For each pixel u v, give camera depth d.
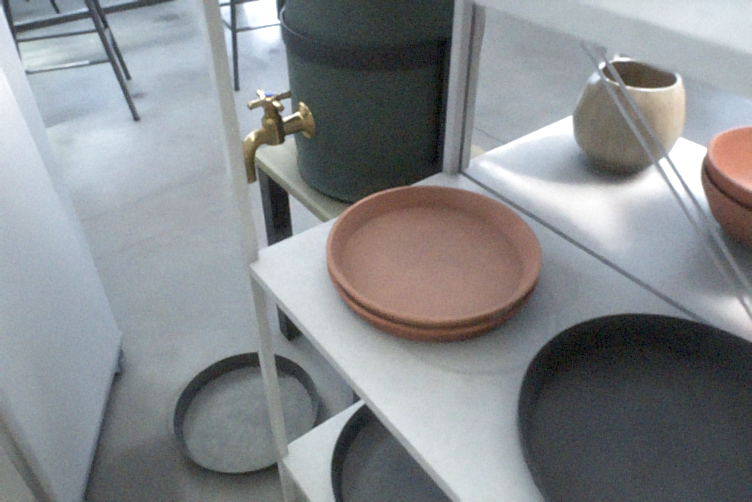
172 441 1.185
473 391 0.590
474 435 0.552
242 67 2.594
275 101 0.882
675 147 0.948
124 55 2.710
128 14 3.138
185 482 1.118
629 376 0.593
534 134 0.984
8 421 0.816
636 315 0.618
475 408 0.575
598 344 0.620
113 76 2.534
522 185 0.869
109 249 1.647
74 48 2.780
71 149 2.067
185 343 1.382
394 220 0.768
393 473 0.961
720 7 0.237
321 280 0.717
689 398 0.572
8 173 0.874
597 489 0.503
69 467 0.992
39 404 0.907
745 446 0.532
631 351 0.618
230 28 2.330
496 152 0.941
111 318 1.259
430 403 0.580
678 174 0.626
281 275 0.724
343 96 0.875
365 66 0.834
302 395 1.264
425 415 0.570
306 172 1.032
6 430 0.823
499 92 2.380
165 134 2.143
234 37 2.318
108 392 1.204
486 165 0.912
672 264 0.733
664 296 0.693
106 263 1.602
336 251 0.703
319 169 0.982
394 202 0.783
